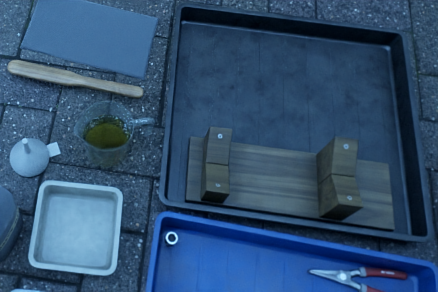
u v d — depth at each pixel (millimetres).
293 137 1086
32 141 1060
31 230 1001
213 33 1197
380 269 961
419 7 1241
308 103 1120
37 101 1121
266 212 1004
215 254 980
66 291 954
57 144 1073
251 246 987
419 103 1132
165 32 1202
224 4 1239
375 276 966
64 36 1191
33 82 1142
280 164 1041
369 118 1107
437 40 1201
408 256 986
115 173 1053
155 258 927
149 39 1190
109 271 928
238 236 976
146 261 978
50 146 1070
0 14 1221
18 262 974
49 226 999
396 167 1059
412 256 987
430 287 925
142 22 1210
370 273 957
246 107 1115
